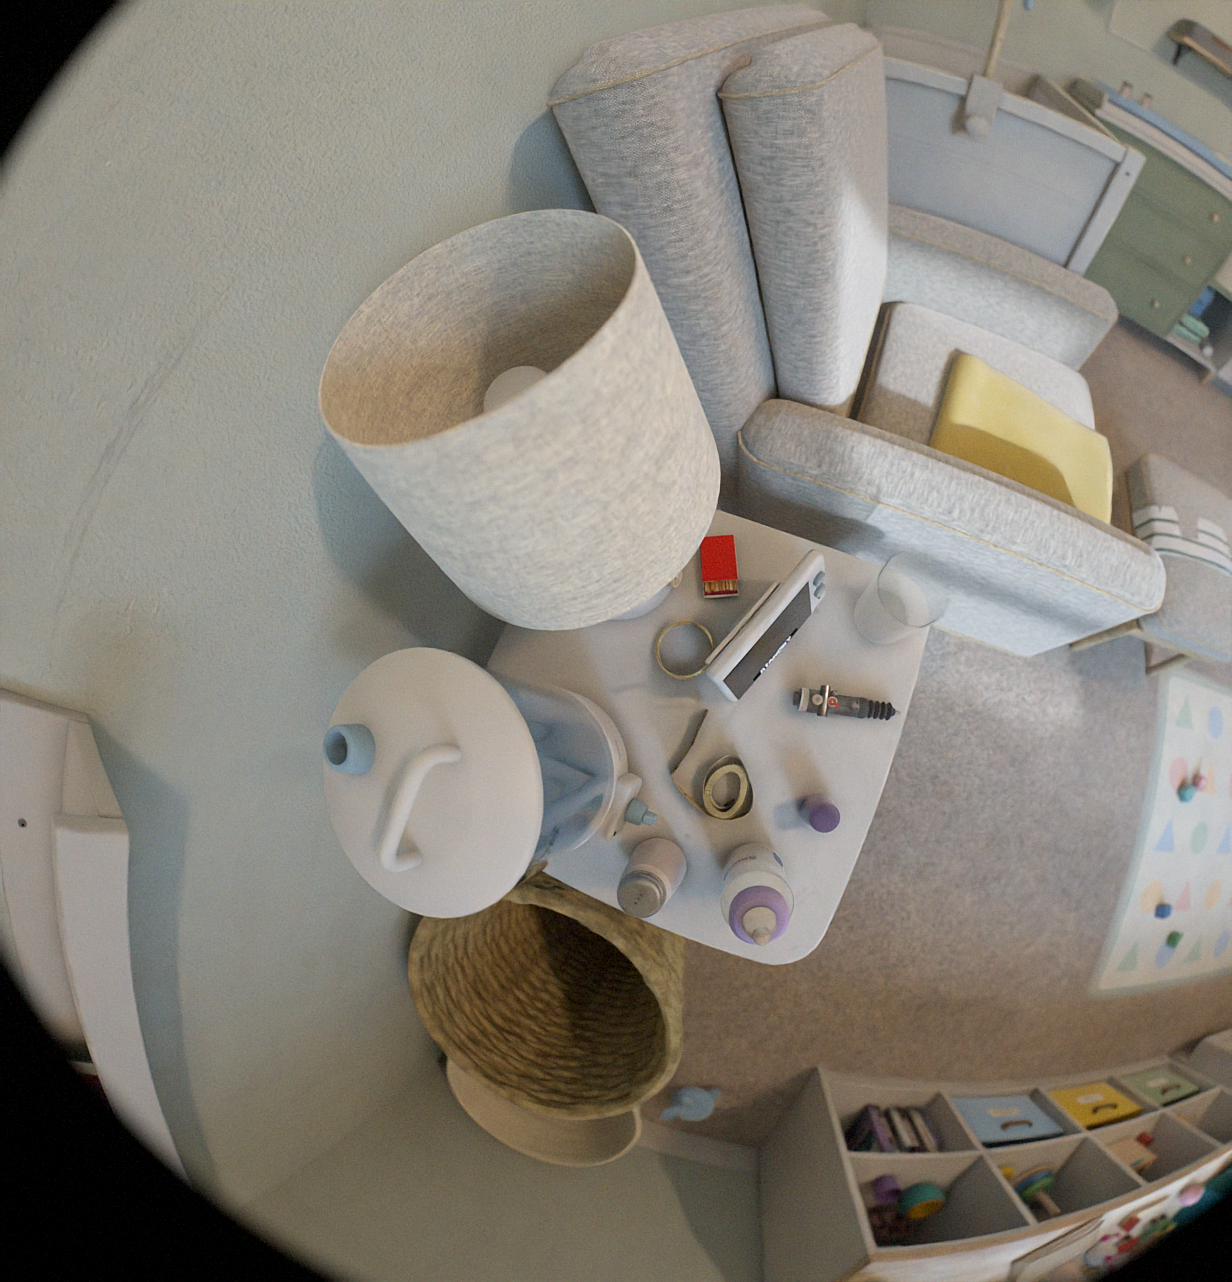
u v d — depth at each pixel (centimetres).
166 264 9.0
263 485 20.5
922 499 50.9
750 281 45.2
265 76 7.4
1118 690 94.3
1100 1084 41.4
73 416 6.8
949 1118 44.3
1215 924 58.7
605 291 26.5
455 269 22.3
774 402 56.5
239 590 20.3
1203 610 63.2
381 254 22.2
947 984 71.6
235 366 15.9
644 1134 53.9
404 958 44.5
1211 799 76.4
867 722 44.4
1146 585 44.7
